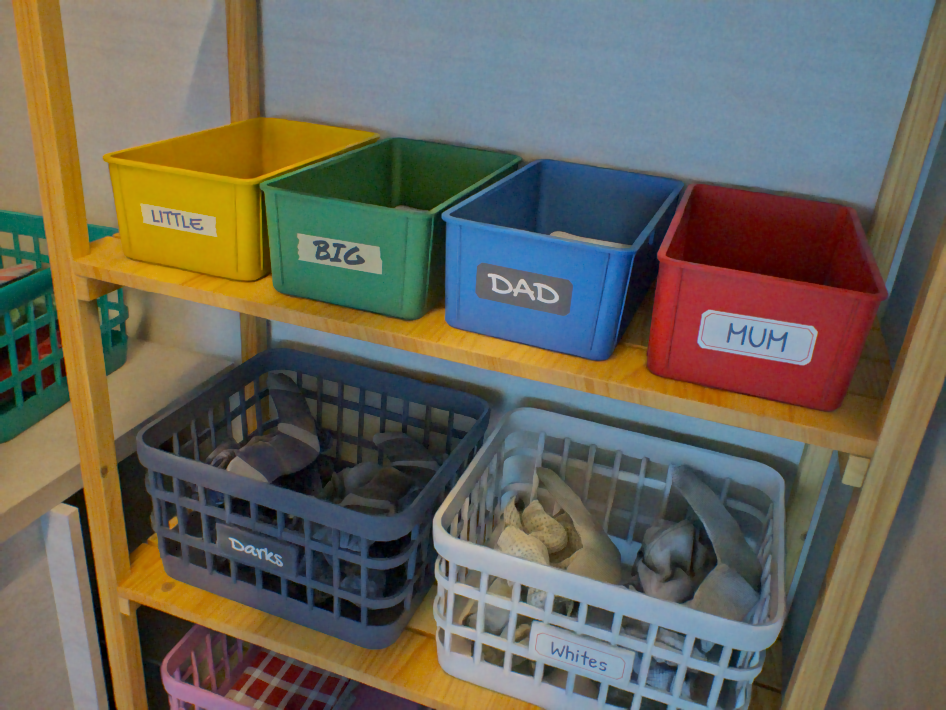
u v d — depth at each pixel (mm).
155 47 1146
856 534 668
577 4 937
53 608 1056
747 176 945
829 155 908
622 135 975
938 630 542
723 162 948
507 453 1126
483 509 1052
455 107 1032
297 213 763
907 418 619
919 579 606
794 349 656
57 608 1059
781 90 899
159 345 1331
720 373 686
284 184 803
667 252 689
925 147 835
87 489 979
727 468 1049
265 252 835
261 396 1223
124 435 1086
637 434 1077
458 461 1010
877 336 841
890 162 861
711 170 956
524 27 967
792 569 1068
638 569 951
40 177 819
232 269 826
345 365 1194
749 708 940
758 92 908
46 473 990
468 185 1021
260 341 1238
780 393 676
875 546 667
